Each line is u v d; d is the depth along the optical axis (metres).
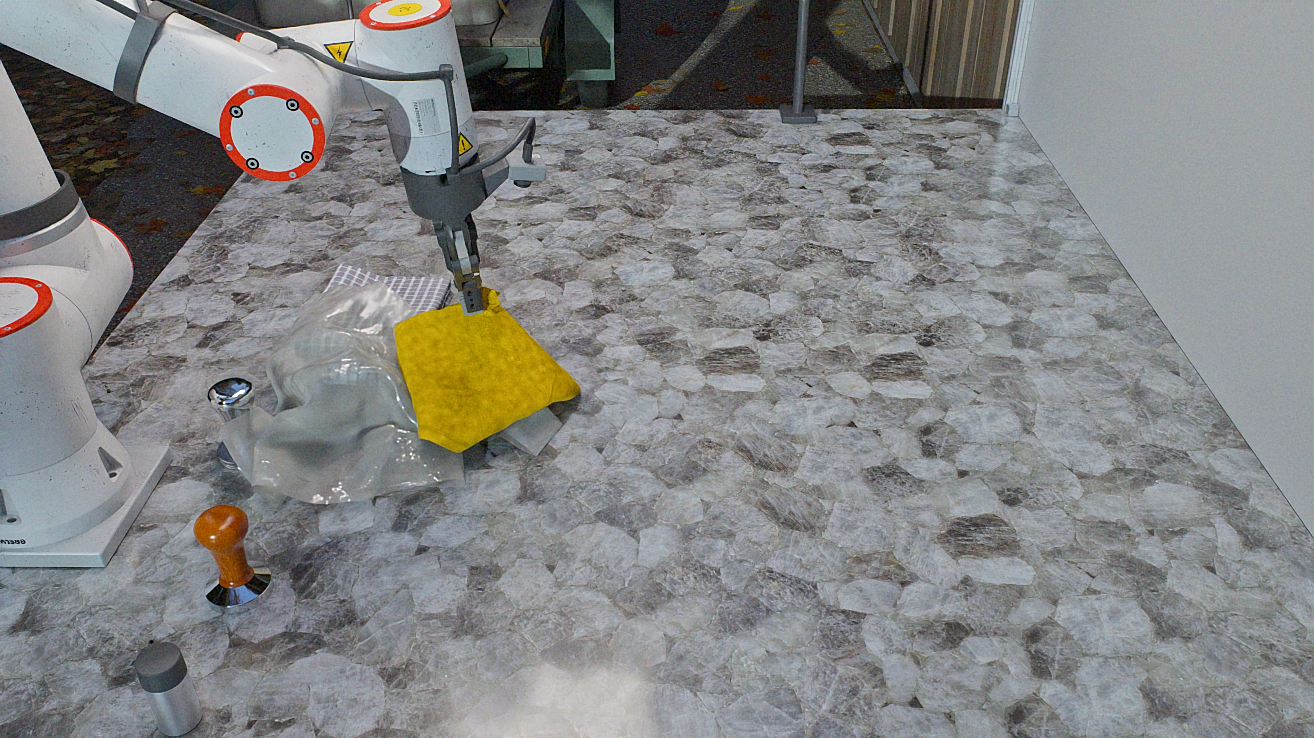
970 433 1.177
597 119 1.956
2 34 0.811
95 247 1.090
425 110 0.976
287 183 1.740
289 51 0.910
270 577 0.992
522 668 0.916
